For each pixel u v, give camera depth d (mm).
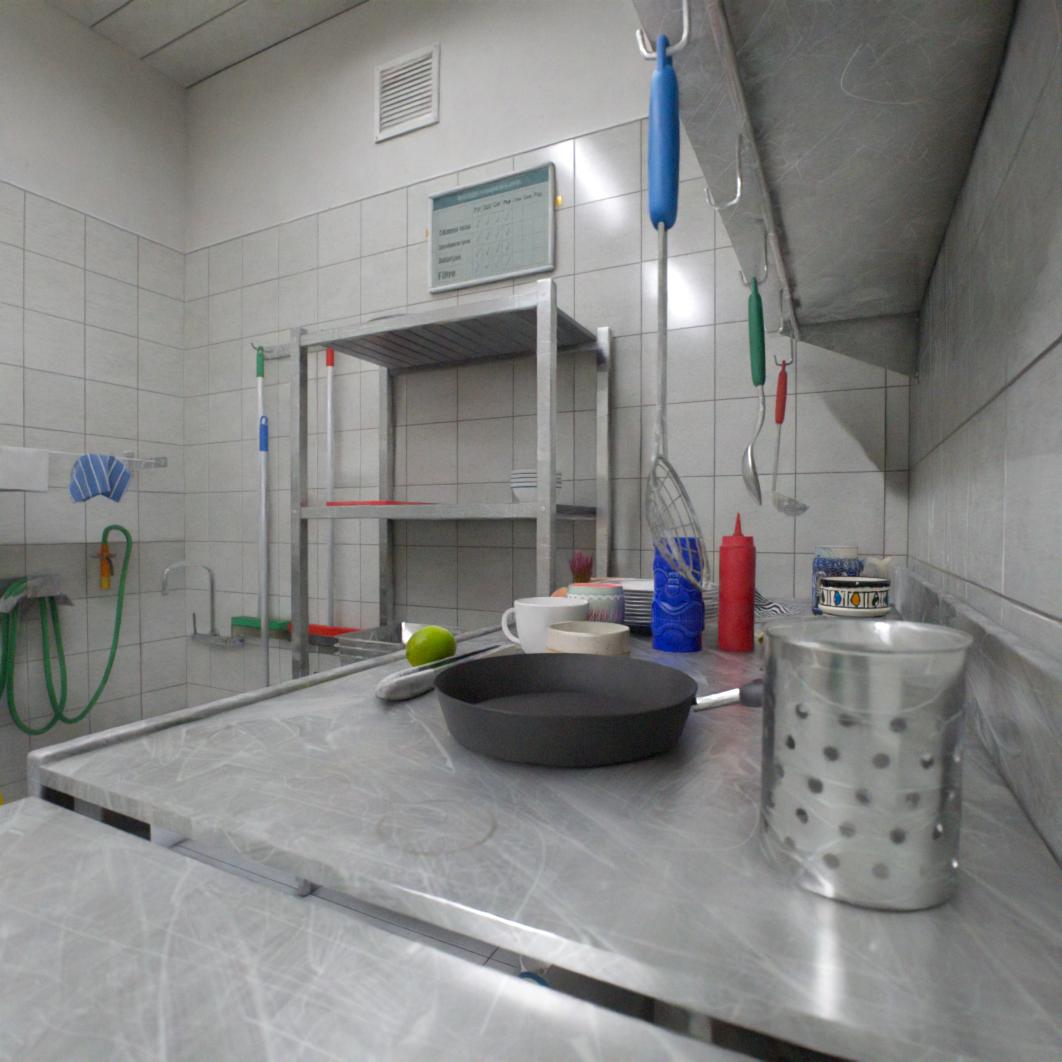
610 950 277
